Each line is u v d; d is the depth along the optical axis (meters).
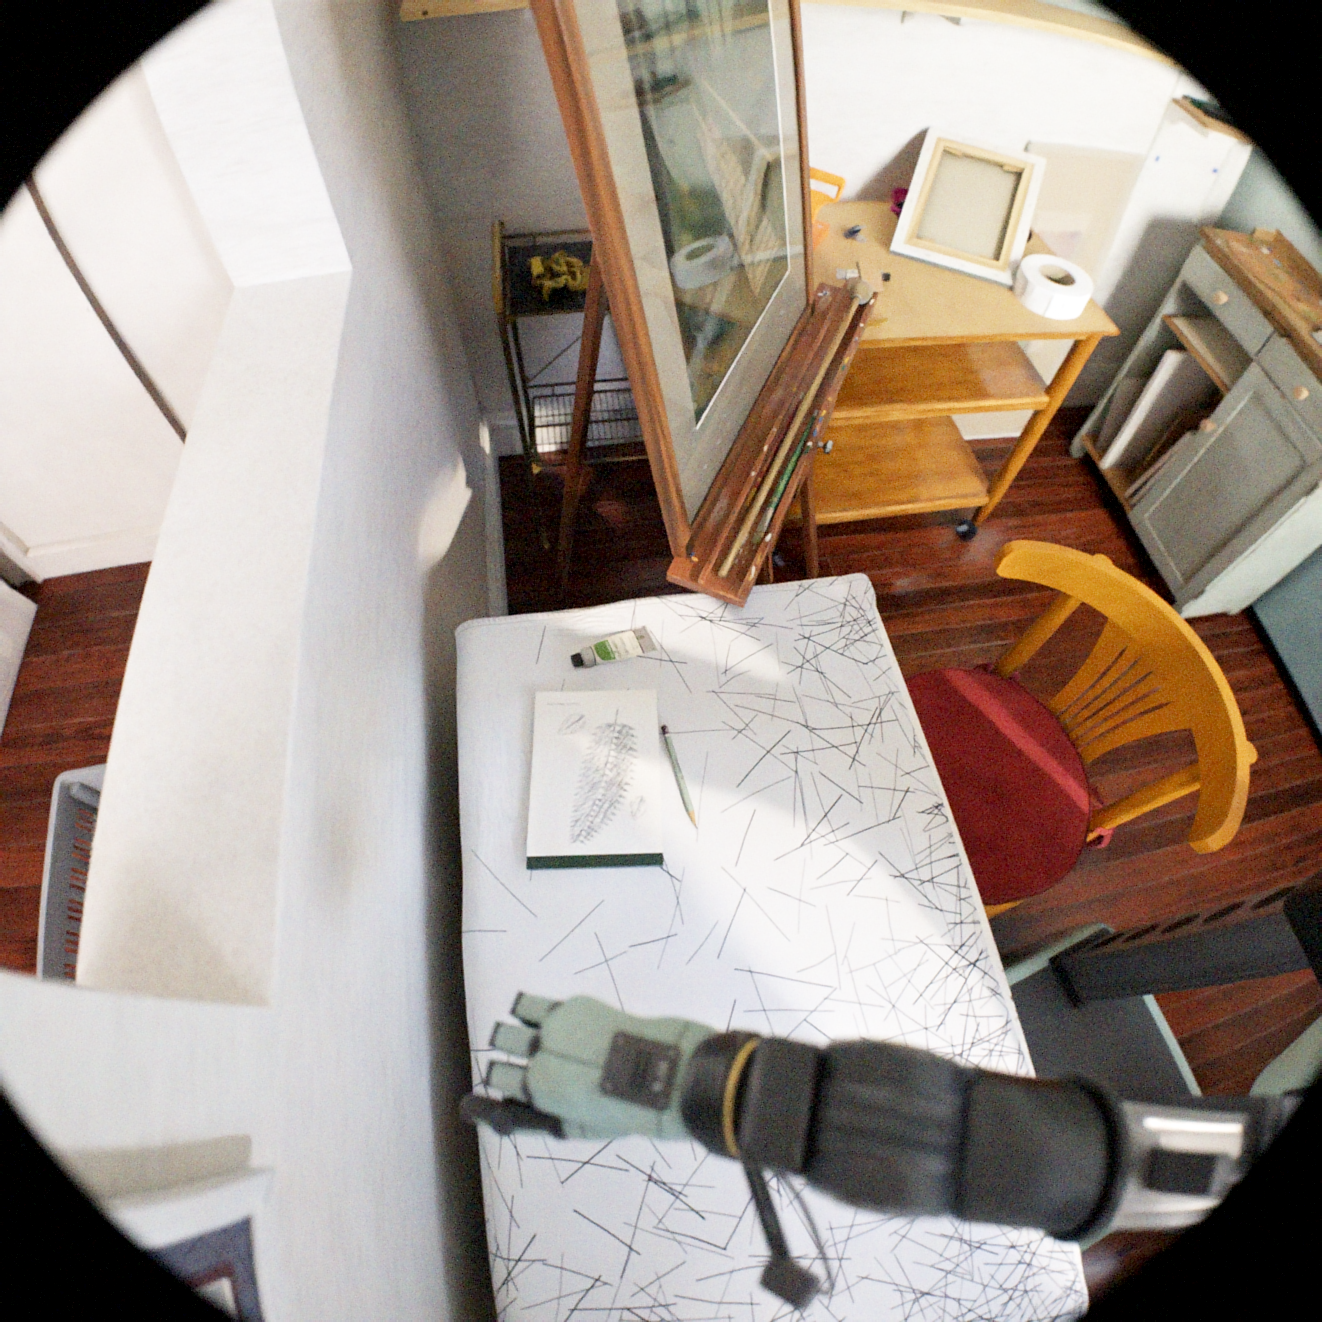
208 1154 0.299
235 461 0.623
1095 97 1.354
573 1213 0.579
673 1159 0.603
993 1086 0.290
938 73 1.306
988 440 2.157
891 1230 0.572
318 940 0.481
